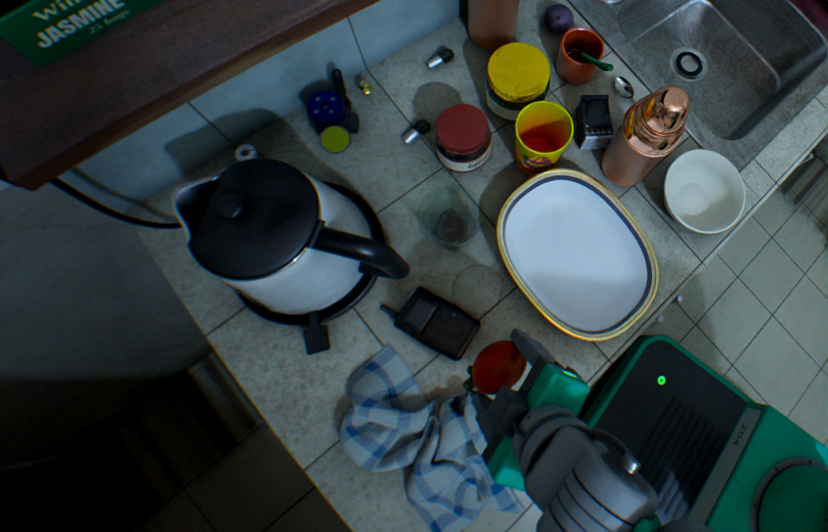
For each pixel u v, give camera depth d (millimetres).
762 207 1962
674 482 1275
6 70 258
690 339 1683
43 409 818
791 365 1753
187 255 644
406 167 785
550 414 479
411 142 793
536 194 803
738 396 1413
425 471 594
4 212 487
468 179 808
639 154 741
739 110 1238
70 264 629
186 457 1149
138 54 288
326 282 592
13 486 919
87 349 804
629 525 371
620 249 826
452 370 697
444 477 605
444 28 895
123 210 630
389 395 651
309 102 692
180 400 1192
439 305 700
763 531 701
